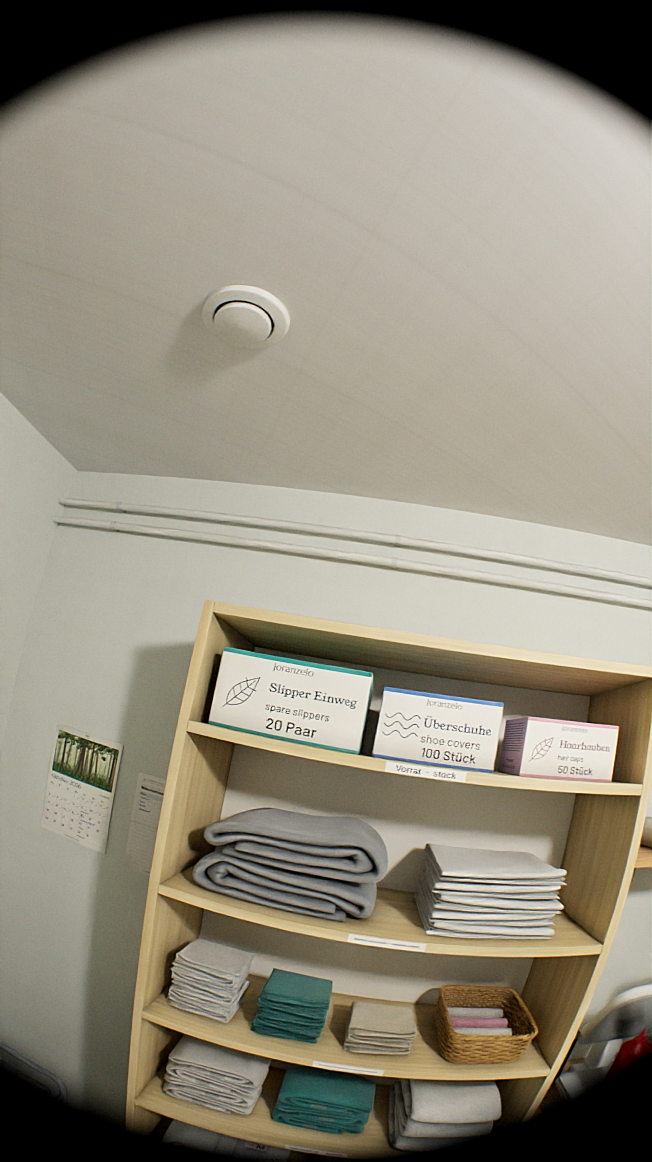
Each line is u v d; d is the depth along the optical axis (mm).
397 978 1058
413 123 416
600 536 1352
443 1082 765
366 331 831
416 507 1445
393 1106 793
